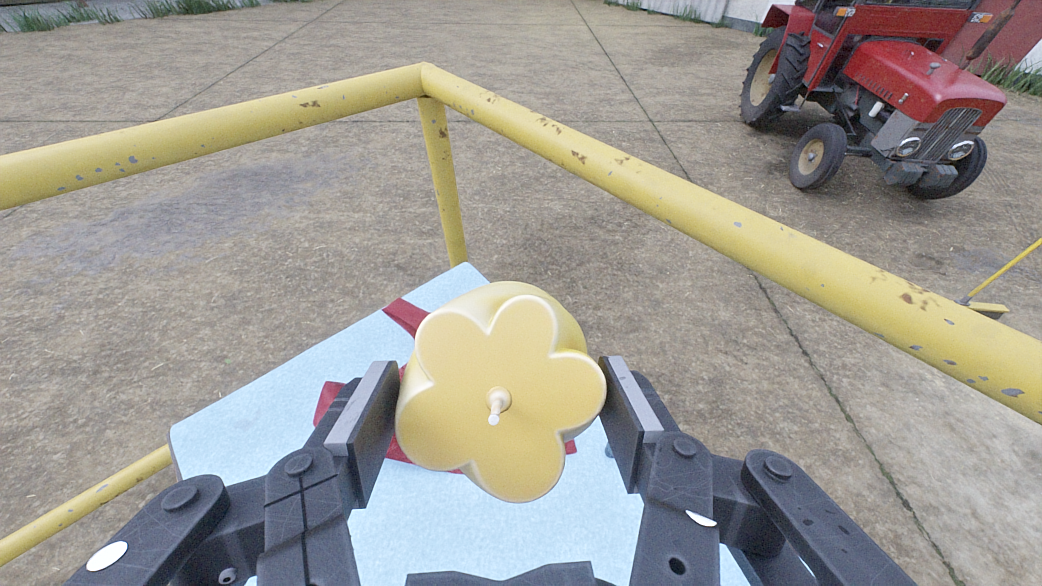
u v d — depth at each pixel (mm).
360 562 400
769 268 315
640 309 2479
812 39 3755
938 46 3348
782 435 1908
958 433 1936
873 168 3899
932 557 1563
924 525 1643
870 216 3288
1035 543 1606
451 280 688
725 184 3615
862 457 1841
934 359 259
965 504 1705
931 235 3114
